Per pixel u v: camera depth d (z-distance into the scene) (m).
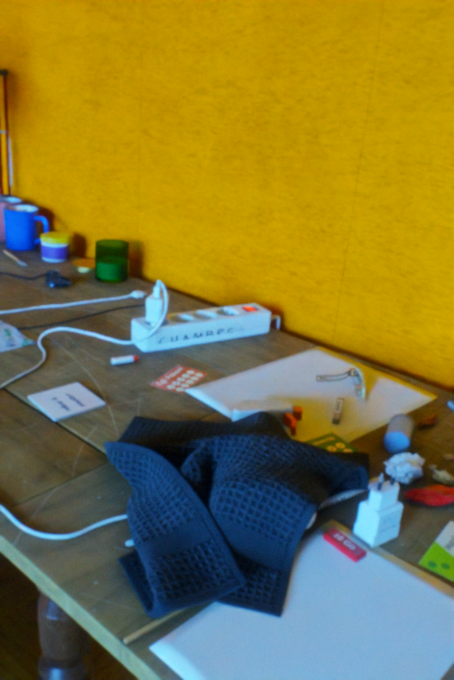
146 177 1.382
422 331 1.057
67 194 1.572
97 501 0.680
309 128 1.100
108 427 0.822
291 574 0.601
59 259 1.492
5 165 1.712
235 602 0.560
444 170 0.971
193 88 1.241
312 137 1.101
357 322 1.133
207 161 1.263
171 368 1.002
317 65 1.063
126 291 1.335
